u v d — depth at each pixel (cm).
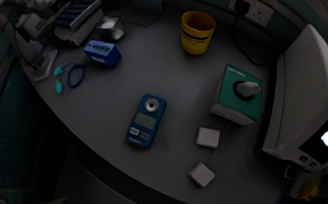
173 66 38.4
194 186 29.0
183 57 39.2
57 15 38.9
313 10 11.5
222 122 33.3
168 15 45.5
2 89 48.3
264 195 25.6
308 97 14.6
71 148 118.9
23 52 26.2
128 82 37.6
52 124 127.2
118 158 31.7
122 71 38.7
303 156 16.4
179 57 39.3
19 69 67.8
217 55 39.2
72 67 39.7
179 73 37.7
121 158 31.7
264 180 27.3
